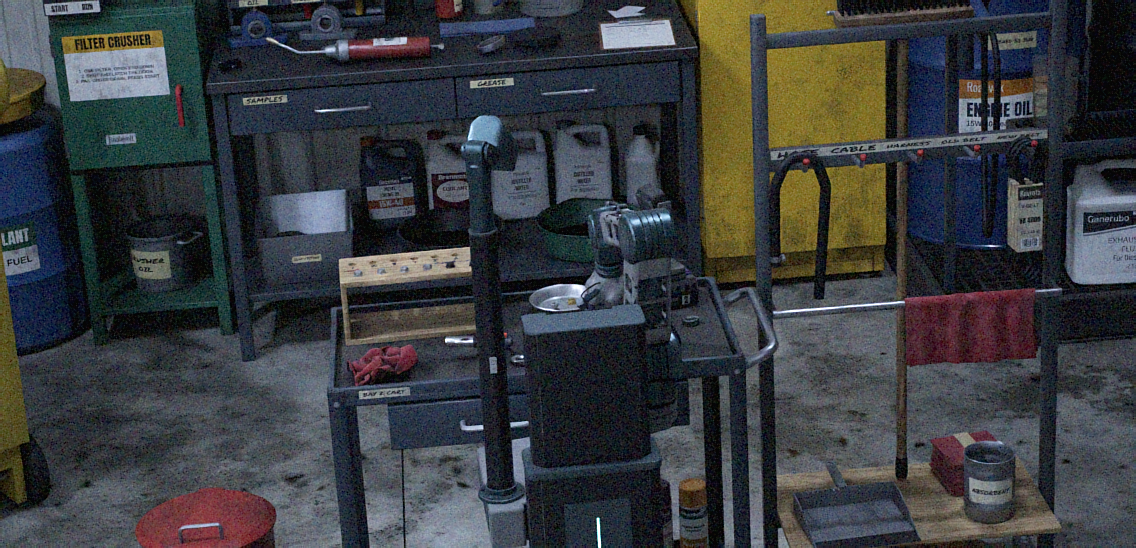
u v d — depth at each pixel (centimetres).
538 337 401.7
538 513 413.2
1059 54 498.4
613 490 412.5
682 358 471.7
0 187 696.4
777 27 700.7
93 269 713.0
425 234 727.6
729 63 703.6
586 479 411.0
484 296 410.5
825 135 714.6
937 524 525.0
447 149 742.6
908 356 511.5
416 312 500.4
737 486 476.6
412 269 488.1
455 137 740.9
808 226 725.1
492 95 677.9
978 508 523.5
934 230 722.4
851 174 719.9
